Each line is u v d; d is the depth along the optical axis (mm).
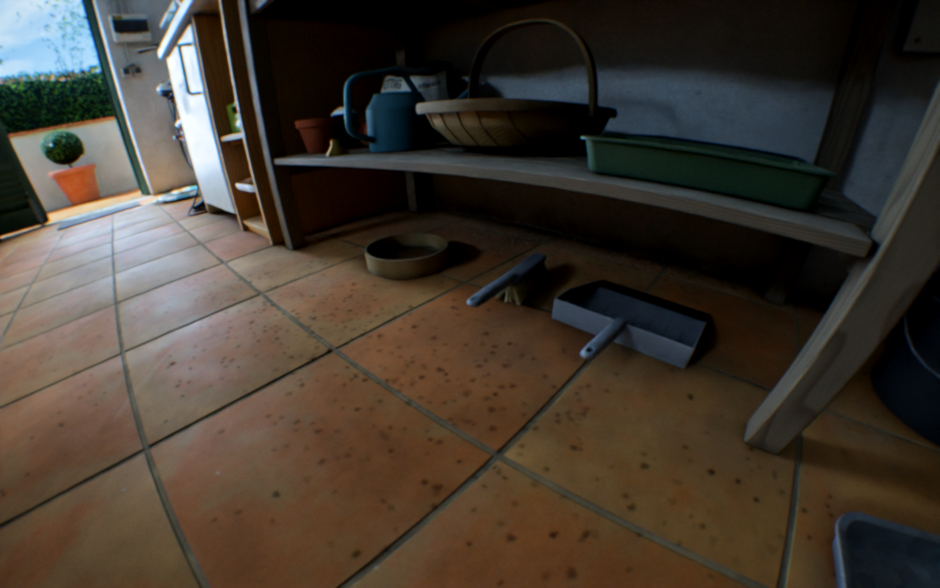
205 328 613
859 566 196
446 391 473
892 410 347
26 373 458
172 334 593
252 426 405
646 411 421
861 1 318
